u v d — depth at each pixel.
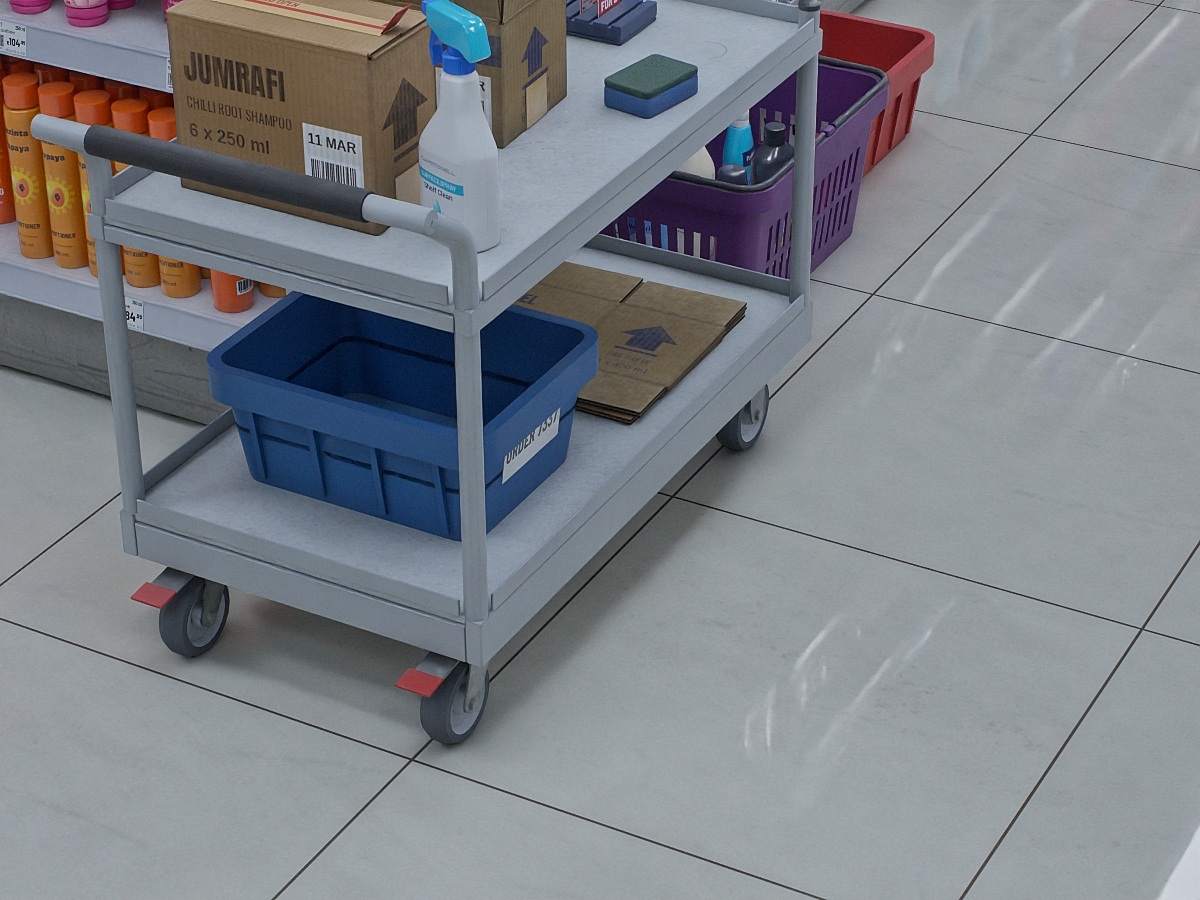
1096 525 3.369
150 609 3.227
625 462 3.135
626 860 2.836
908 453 3.515
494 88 2.957
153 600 3.041
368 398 3.255
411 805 2.914
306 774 2.960
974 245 4.006
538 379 2.992
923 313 3.831
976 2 4.792
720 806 2.910
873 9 4.767
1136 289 3.888
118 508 3.414
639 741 3.007
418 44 2.792
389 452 2.969
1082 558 3.307
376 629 2.945
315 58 2.748
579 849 2.851
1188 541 3.337
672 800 2.919
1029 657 3.135
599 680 3.103
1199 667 3.116
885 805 2.910
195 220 2.851
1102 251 3.988
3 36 3.441
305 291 2.772
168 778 2.955
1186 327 3.793
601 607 3.225
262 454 3.071
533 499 3.069
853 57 4.336
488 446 2.901
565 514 3.042
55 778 2.956
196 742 3.009
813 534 3.355
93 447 3.539
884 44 4.303
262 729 3.029
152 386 3.573
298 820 2.894
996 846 2.851
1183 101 4.434
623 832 2.874
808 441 3.541
